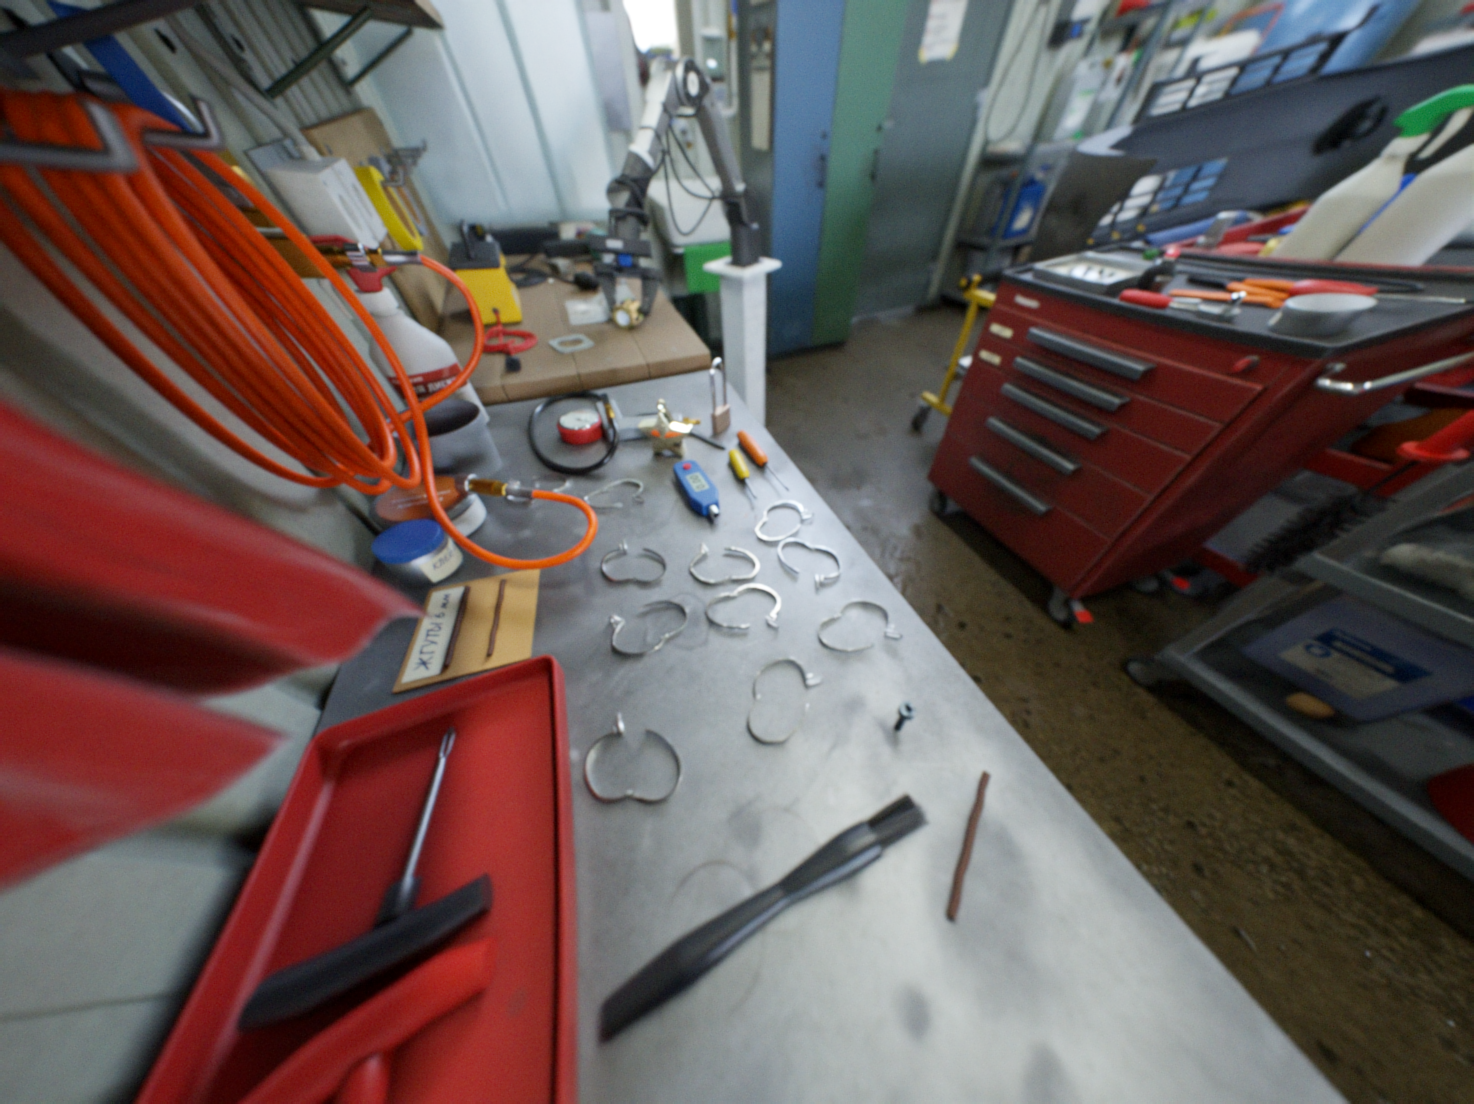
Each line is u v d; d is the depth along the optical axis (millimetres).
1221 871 1035
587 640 444
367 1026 259
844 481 2022
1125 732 1220
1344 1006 928
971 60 2754
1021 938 292
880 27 2128
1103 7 2880
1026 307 1251
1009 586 1566
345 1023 262
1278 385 894
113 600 189
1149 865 1033
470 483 531
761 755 362
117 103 336
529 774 355
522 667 397
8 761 163
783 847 320
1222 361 945
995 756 361
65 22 386
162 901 290
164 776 187
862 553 522
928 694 397
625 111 2227
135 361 341
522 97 2135
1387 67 1921
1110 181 1401
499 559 478
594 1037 268
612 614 466
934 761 358
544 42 2072
